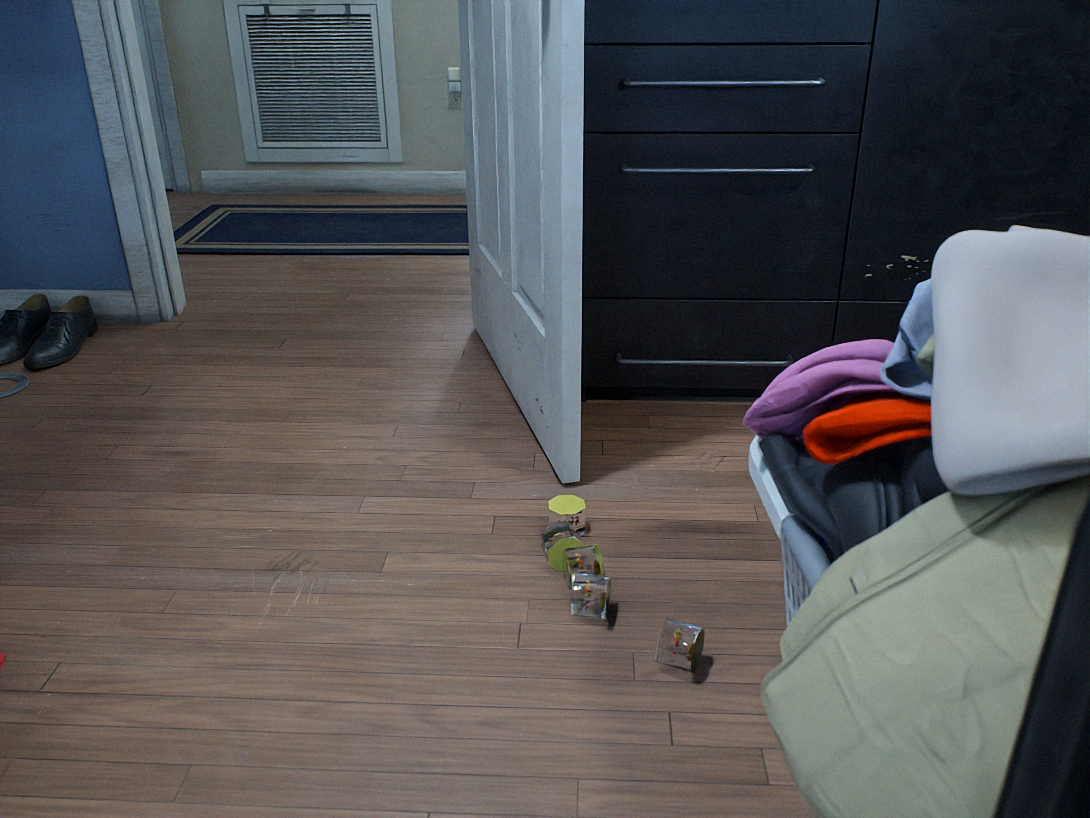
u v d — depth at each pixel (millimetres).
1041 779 590
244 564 1532
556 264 1574
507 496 1712
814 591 936
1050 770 581
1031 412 853
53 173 2356
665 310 1937
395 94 3597
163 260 2478
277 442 1903
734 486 1736
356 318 2522
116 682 1290
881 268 1875
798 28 1689
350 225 3318
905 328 1013
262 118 3679
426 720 1223
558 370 1648
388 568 1519
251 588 1475
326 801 1109
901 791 738
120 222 2385
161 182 2460
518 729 1207
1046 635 581
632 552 1553
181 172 3762
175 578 1500
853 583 893
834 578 916
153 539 1598
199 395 2103
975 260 987
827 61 1711
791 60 1714
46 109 2287
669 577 1491
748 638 1360
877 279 1885
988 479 851
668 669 1304
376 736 1199
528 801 1106
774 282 1899
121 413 2026
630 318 1948
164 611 1426
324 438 1917
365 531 1614
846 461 1092
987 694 772
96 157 2332
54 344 2268
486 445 1885
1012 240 989
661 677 1290
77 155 2332
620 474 1779
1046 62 1693
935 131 1755
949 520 871
